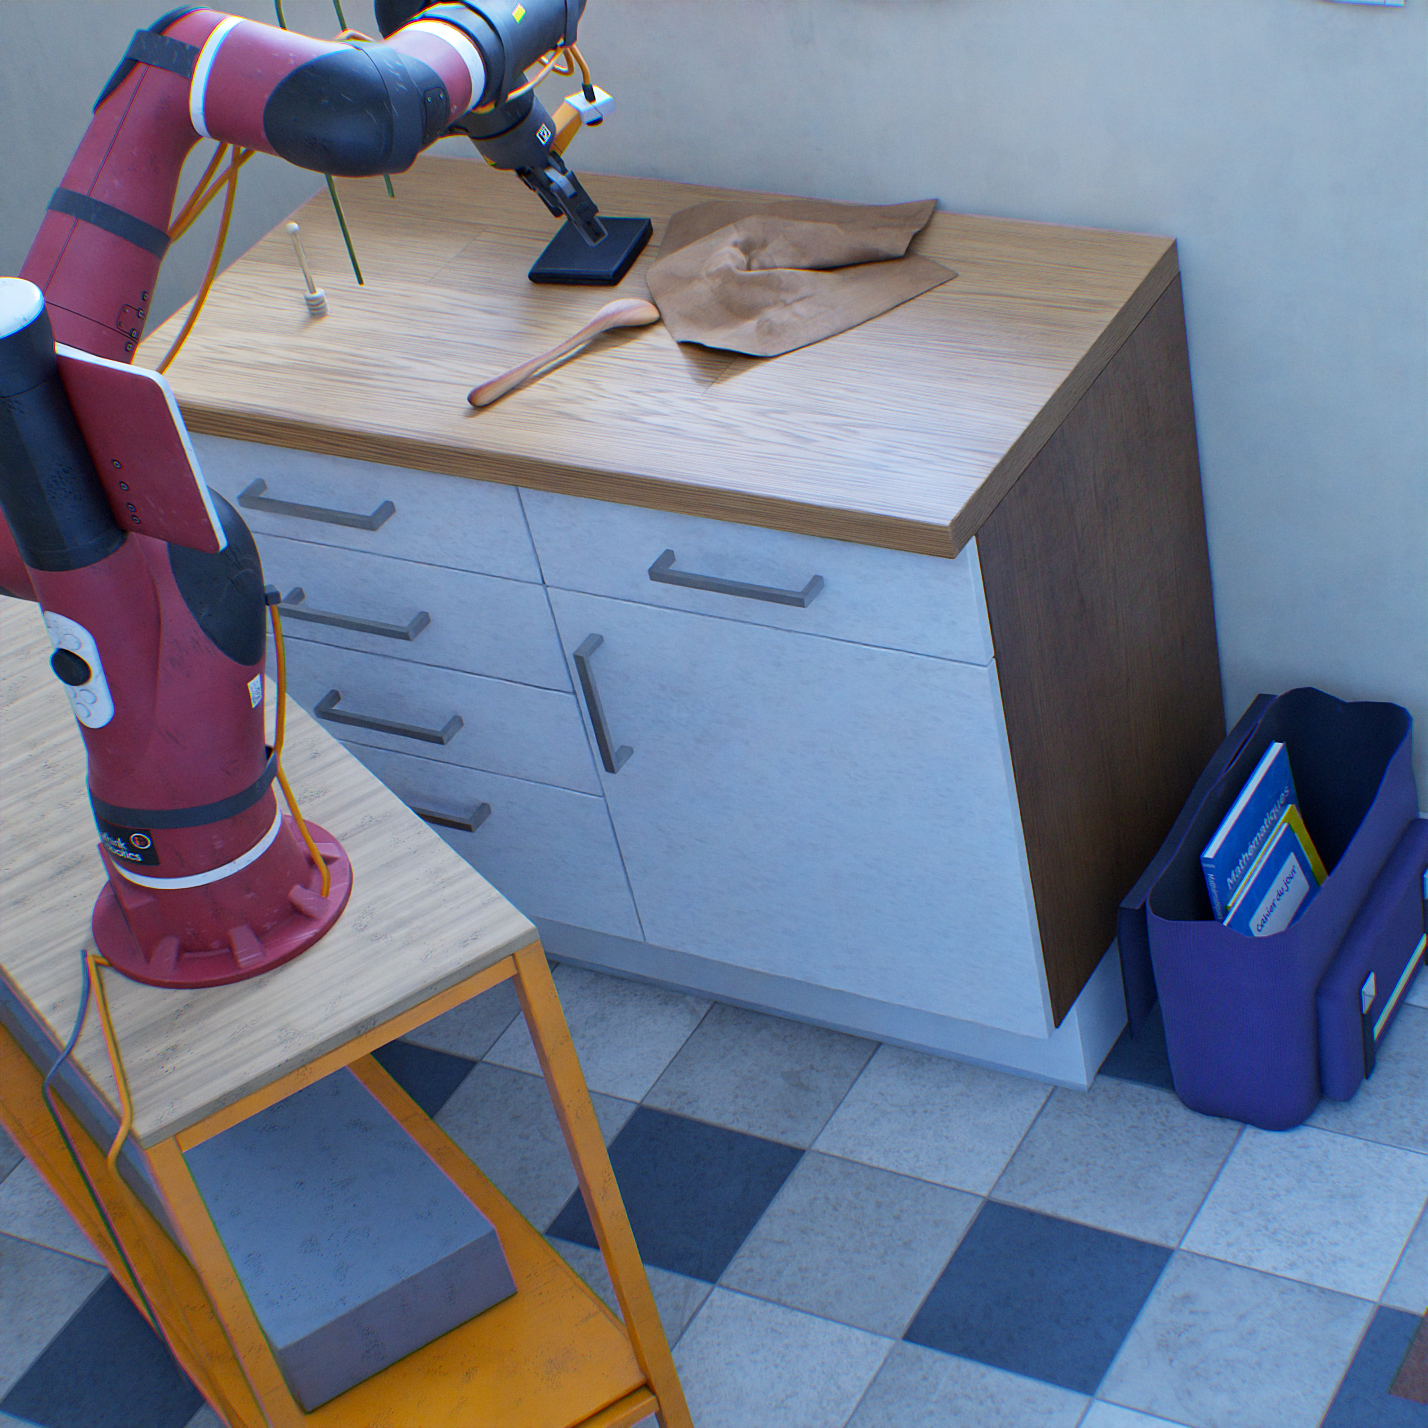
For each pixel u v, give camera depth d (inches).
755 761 117.29
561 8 105.12
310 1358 109.74
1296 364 117.11
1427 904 124.69
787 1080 128.76
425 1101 131.22
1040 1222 120.38
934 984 121.47
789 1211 122.94
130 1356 122.43
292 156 95.46
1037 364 109.59
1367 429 117.63
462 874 97.72
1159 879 117.92
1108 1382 113.72
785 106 120.21
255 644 91.60
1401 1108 122.07
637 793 122.07
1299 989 116.67
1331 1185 119.50
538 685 120.36
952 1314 117.44
